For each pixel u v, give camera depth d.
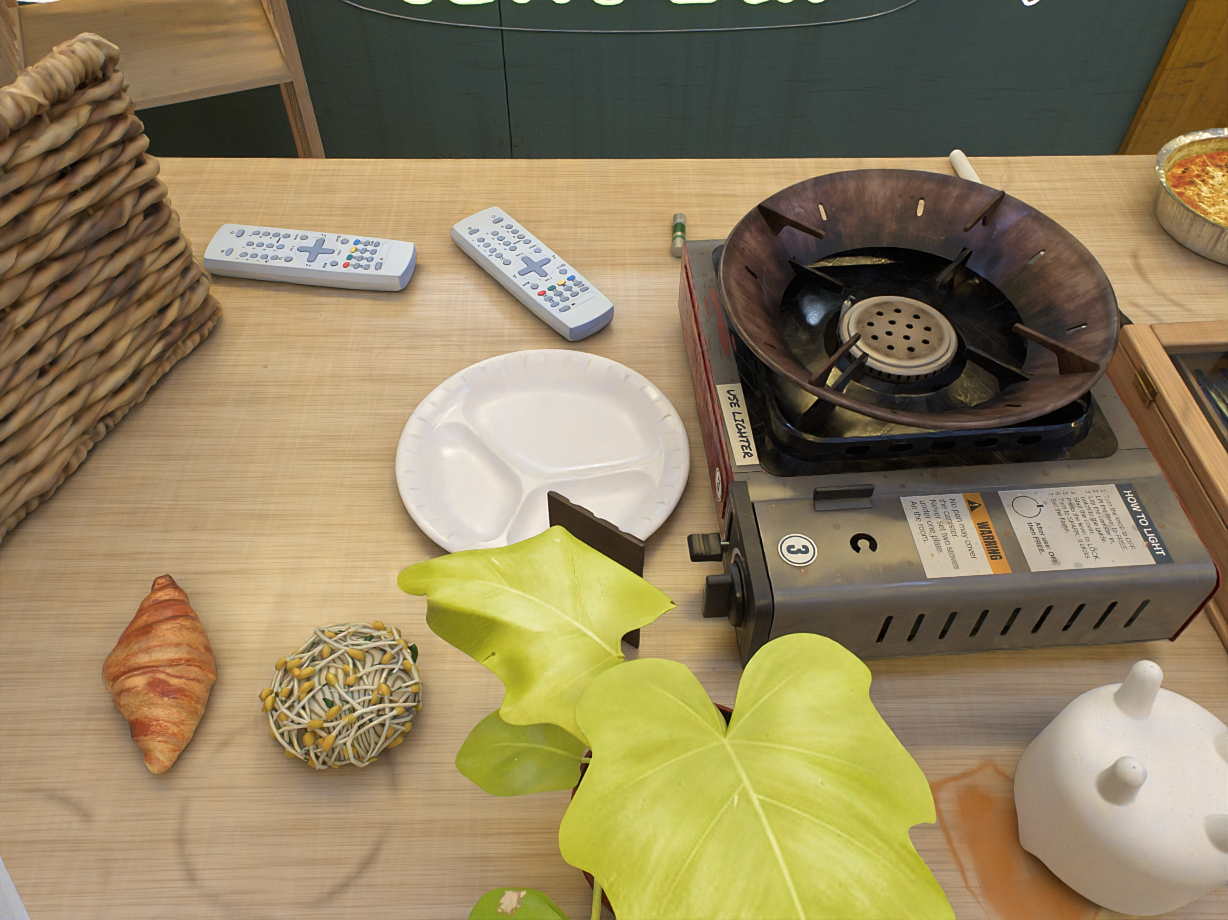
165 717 0.617
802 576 0.606
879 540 0.624
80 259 0.713
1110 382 0.719
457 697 0.654
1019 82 1.718
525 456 0.782
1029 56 1.683
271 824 0.601
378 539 0.734
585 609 0.453
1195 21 1.624
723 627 0.688
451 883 0.579
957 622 0.624
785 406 0.712
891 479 0.660
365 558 0.723
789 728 0.410
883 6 1.613
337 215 0.981
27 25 1.369
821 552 0.617
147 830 0.598
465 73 1.689
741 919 0.376
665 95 1.724
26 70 0.741
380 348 0.863
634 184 1.018
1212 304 0.905
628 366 0.851
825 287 0.757
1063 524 0.632
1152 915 0.558
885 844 0.396
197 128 1.764
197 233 0.961
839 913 0.381
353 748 0.602
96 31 1.362
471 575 0.472
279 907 0.571
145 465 0.777
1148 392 0.759
